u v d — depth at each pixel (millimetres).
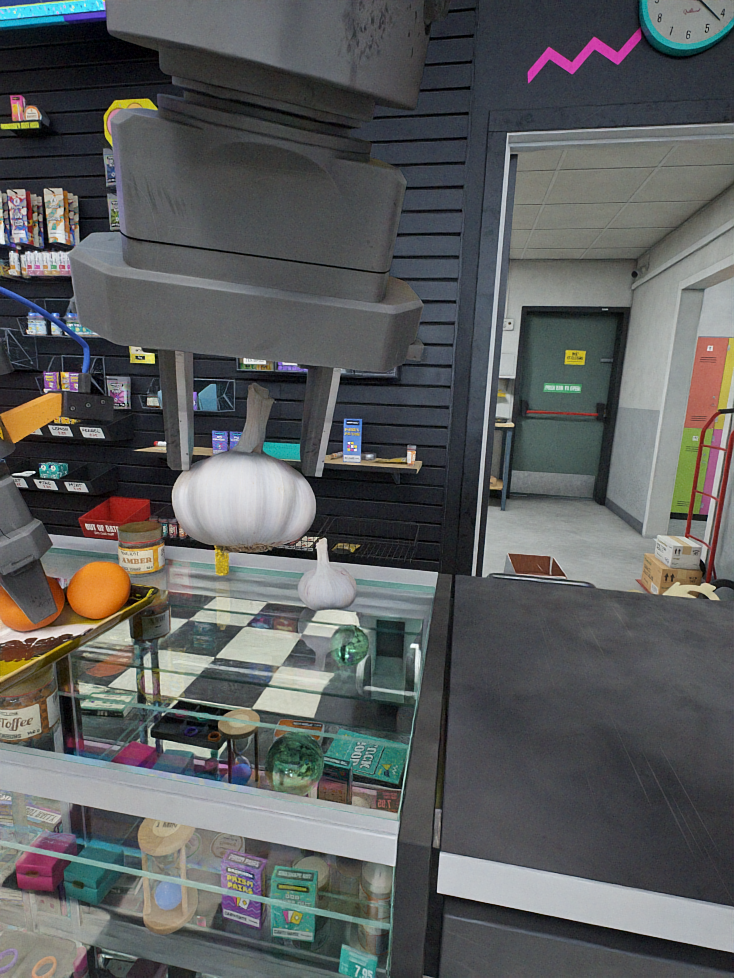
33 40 1919
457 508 1988
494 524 4645
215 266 156
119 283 152
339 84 123
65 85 1929
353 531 2061
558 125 1674
